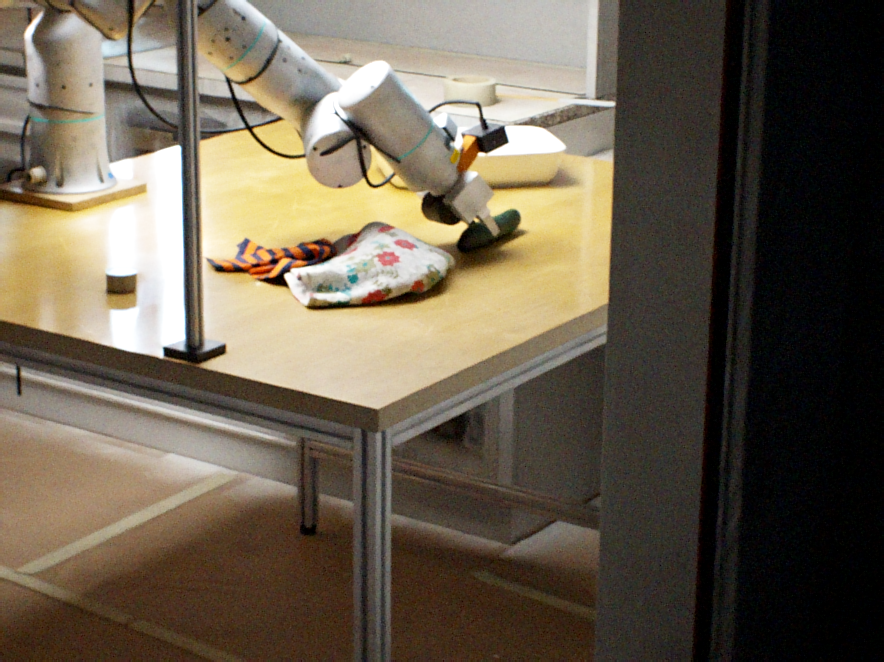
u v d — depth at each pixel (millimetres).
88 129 3448
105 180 3486
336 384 2575
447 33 4895
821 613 2276
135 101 4684
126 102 4700
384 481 2550
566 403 4476
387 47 4925
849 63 2074
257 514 4526
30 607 4060
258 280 3025
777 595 2161
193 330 2668
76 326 2797
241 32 3077
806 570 2217
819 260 2099
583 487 4610
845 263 2157
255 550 4336
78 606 4061
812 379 2138
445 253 3062
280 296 2946
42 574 4208
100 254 3154
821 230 2089
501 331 2796
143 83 4618
